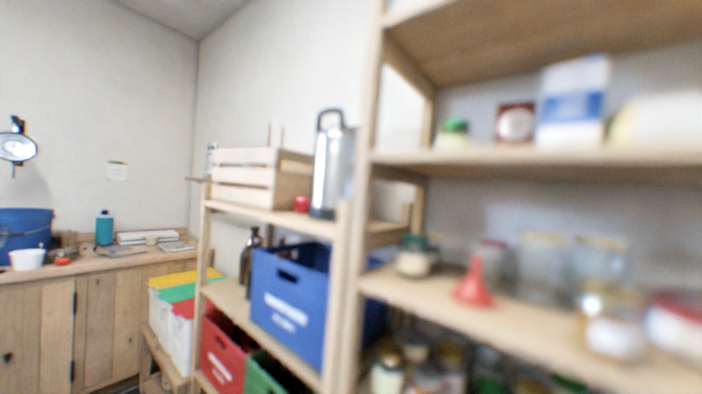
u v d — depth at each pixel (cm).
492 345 73.2
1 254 124.9
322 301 67.3
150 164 203.4
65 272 131.4
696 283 50.6
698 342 34.4
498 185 73.1
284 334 77.7
